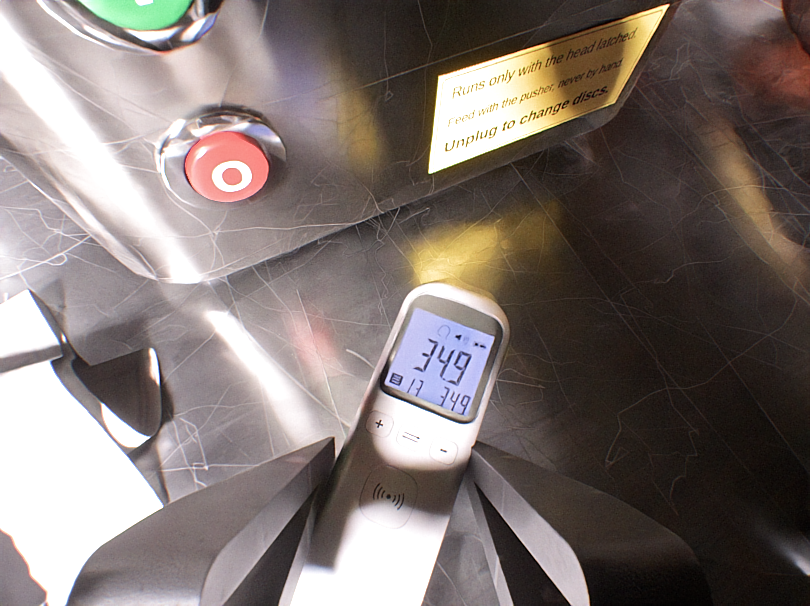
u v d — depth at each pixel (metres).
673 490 0.149
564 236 0.197
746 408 0.164
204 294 0.175
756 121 0.240
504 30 0.127
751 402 0.165
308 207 0.149
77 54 0.081
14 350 0.157
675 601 0.061
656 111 0.240
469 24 0.119
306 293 0.178
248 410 0.155
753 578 0.138
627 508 0.078
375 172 0.151
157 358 0.162
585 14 0.137
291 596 0.099
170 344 0.165
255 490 0.088
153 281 0.177
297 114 0.116
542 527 0.076
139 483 0.138
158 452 0.147
